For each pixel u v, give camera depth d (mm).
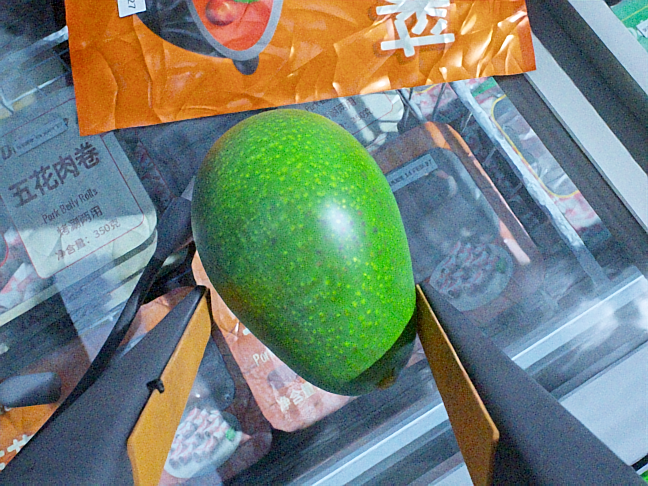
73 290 398
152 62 219
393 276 156
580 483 87
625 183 215
